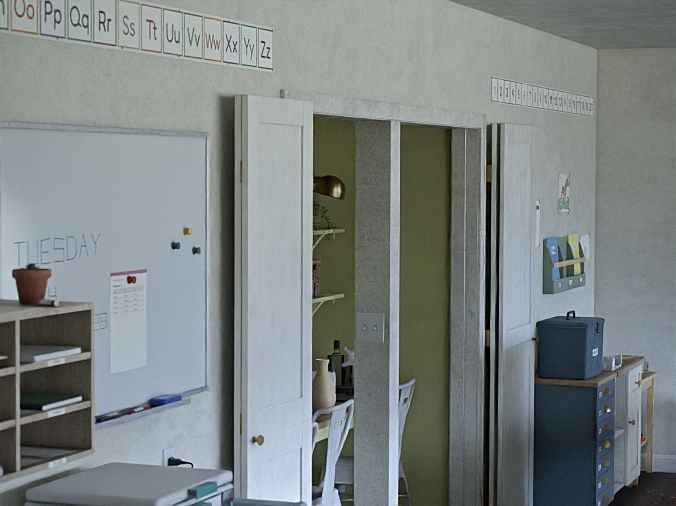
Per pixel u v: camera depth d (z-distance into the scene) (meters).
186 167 5.085
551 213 9.448
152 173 4.878
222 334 5.377
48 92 4.349
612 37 9.560
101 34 4.600
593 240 10.483
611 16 8.291
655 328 10.408
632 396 9.642
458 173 8.083
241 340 5.334
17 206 4.199
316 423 6.768
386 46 6.792
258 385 5.402
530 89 8.951
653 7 7.836
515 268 8.366
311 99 6.007
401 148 8.210
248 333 5.322
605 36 9.493
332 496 7.273
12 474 3.660
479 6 7.825
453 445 8.146
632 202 10.428
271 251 5.497
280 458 5.601
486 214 8.211
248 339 5.323
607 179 10.478
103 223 4.612
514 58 8.640
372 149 6.854
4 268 4.149
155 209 4.900
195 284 5.160
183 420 5.126
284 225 5.592
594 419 8.711
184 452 5.137
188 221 5.105
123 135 4.709
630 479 9.636
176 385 5.051
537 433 8.819
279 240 5.556
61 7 4.398
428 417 8.216
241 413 5.334
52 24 4.358
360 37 6.508
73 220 4.459
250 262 5.325
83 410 3.989
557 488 8.793
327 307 8.381
